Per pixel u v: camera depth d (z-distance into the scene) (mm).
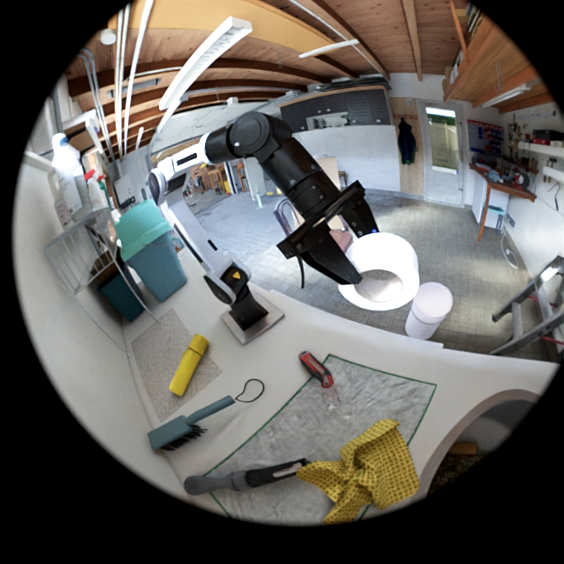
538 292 363
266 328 444
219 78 1659
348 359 336
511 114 811
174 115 1918
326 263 205
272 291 649
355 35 883
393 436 142
